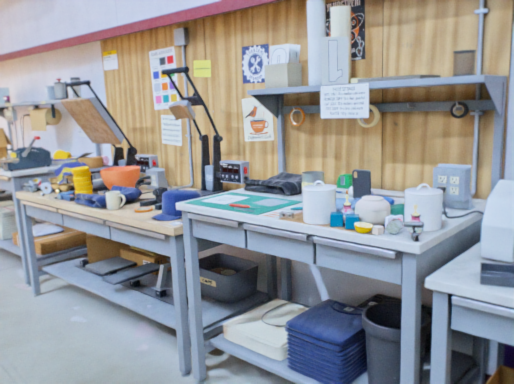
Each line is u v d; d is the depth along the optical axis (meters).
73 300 3.484
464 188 1.822
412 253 1.490
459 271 1.502
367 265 1.621
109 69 3.794
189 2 3.111
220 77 2.994
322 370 1.972
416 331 1.541
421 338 1.764
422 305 2.288
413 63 2.169
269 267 2.868
